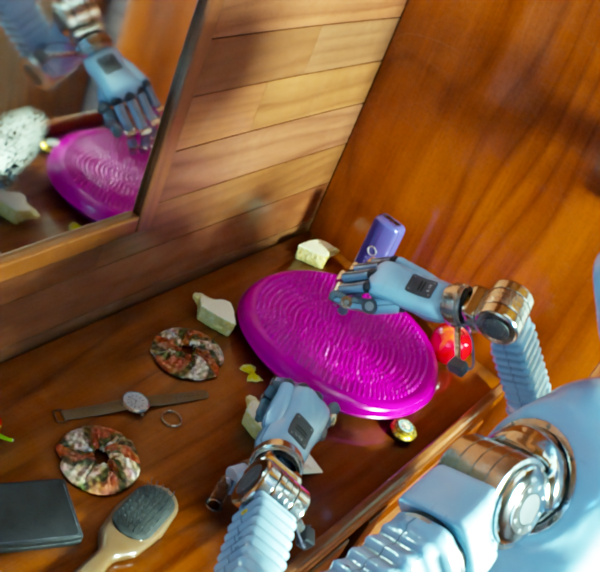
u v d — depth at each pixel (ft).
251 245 5.361
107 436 4.023
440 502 2.725
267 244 5.512
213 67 3.898
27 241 3.729
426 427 4.694
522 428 2.934
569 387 2.977
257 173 4.829
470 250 5.044
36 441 3.953
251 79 4.176
